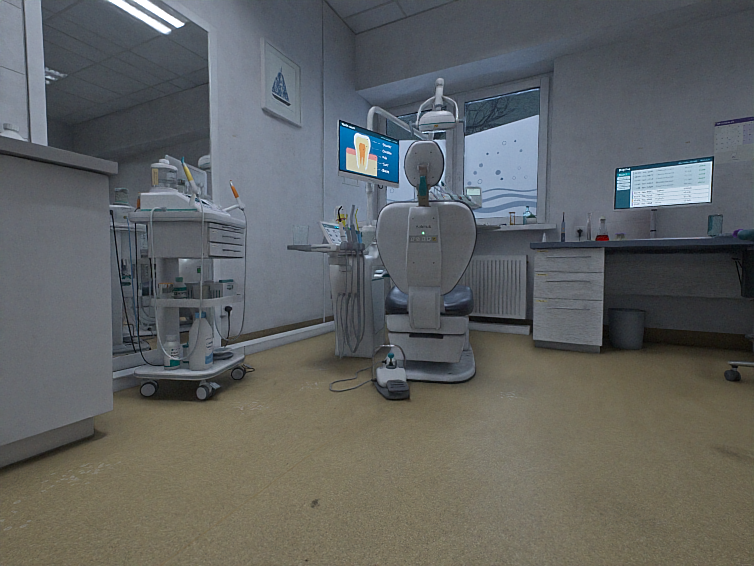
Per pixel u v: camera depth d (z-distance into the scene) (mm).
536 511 878
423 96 3805
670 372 2045
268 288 2687
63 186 1126
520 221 3456
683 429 1332
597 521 848
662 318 2825
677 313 2783
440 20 3286
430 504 898
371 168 2239
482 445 1192
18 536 801
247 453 1135
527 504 903
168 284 1603
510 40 3023
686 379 1922
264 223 2639
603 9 2728
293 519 844
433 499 917
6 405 1026
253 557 737
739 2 2497
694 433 1302
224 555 742
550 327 2553
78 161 1133
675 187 2523
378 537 790
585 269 2446
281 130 2776
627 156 2897
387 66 3535
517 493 945
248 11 2480
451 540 783
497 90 3520
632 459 1120
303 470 1042
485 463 1085
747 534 820
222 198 2317
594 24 2755
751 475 1049
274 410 1467
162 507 887
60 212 1120
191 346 1581
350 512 867
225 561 727
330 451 1147
